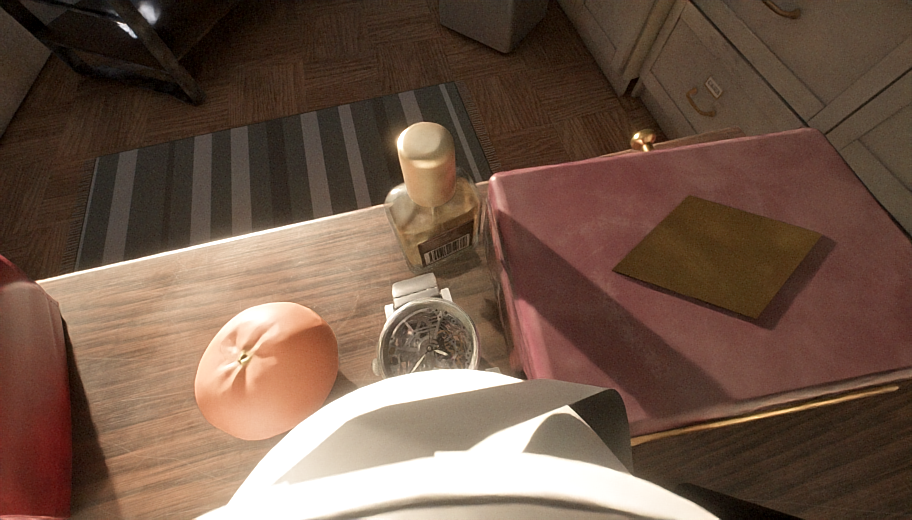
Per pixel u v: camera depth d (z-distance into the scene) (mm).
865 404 187
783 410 137
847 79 696
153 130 1269
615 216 156
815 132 177
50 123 1284
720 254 147
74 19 1290
